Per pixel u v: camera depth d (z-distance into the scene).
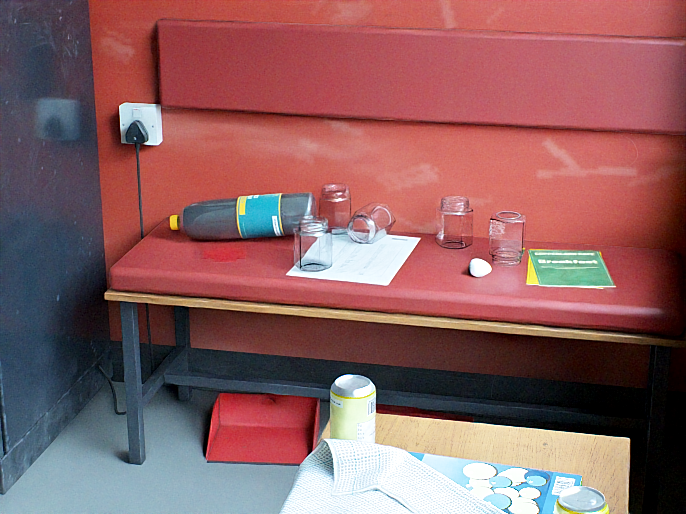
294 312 2.633
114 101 3.007
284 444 2.935
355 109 2.849
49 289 2.810
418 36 2.767
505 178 2.867
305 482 1.866
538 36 2.716
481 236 2.922
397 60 2.793
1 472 2.654
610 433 2.988
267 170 2.981
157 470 2.829
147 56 2.954
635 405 2.974
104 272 3.105
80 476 2.805
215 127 2.974
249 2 2.862
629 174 2.805
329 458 1.932
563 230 2.877
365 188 2.944
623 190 2.819
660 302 2.511
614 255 2.762
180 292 2.681
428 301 2.568
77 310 2.965
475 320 2.572
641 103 2.712
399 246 2.814
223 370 3.174
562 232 2.879
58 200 2.822
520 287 2.587
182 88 2.919
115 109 3.013
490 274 2.656
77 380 2.999
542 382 3.005
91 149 2.977
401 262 2.720
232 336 3.138
